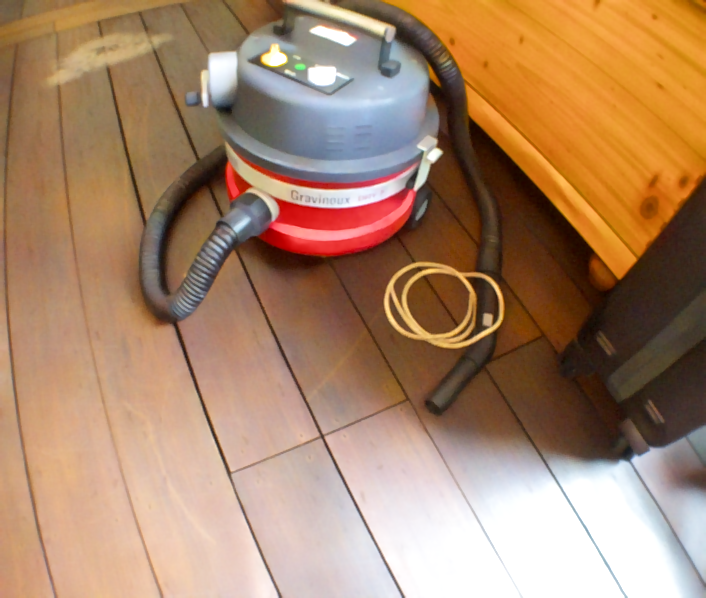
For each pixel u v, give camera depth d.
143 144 0.974
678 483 0.665
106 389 0.666
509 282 0.858
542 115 0.833
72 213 0.847
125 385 0.673
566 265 0.902
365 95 0.586
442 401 0.681
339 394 0.705
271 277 0.810
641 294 0.547
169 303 0.674
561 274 0.885
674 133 0.602
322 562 0.570
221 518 0.587
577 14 0.671
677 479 0.669
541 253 0.910
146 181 0.910
